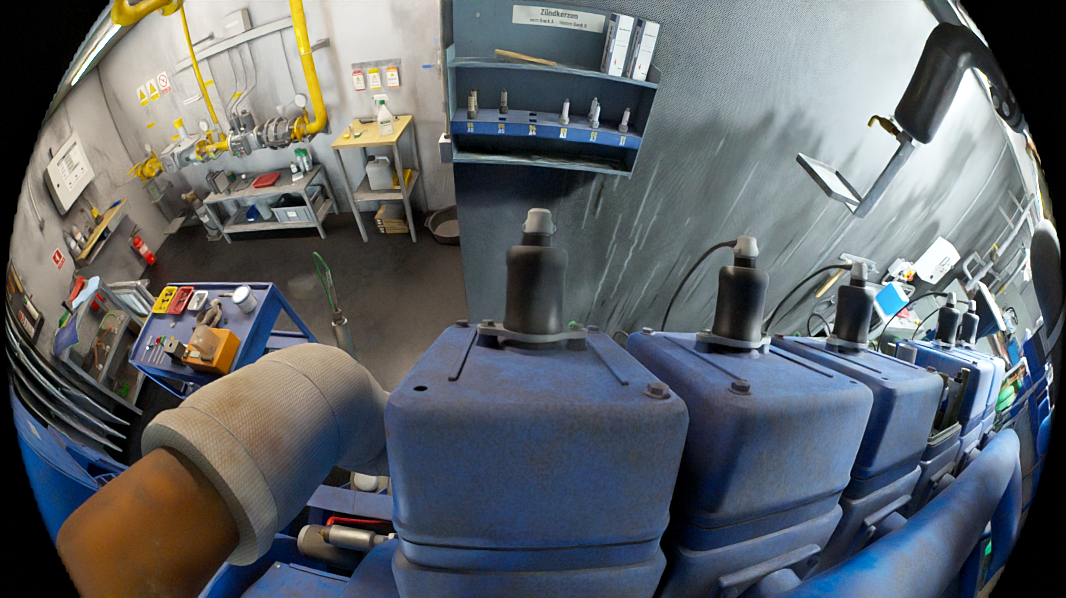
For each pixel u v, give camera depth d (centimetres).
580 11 58.3
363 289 220.7
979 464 19.9
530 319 28.8
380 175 211.5
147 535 9.4
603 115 81.7
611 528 20.4
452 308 218.4
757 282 29.5
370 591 45.2
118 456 114.4
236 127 153.1
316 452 28.6
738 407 20.3
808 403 20.4
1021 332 77.6
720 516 21.0
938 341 38.3
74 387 89.4
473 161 84.4
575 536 20.1
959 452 26.9
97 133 100.7
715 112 77.7
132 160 162.1
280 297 114.3
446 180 249.3
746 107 74.7
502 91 76.1
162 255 223.3
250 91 150.4
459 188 102.5
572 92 76.4
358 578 47.8
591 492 19.7
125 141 142.1
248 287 99.9
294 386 29.7
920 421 23.1
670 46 64.0
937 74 17.4
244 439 20.8
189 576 11.0
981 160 52.3
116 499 8.8
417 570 19.7
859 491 23.6
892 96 55.9
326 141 208.2
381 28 147.2
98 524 6.1
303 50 129.8
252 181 210.2
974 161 55.5
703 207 107.2
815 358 33.2
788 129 77.6
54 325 86.8
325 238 246.9
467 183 101.1
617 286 144.7
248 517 17.7
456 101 77.5
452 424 18.3
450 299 222.4
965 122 45.1
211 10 96.8
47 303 76.0
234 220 232.9
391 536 75.4
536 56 68.2
